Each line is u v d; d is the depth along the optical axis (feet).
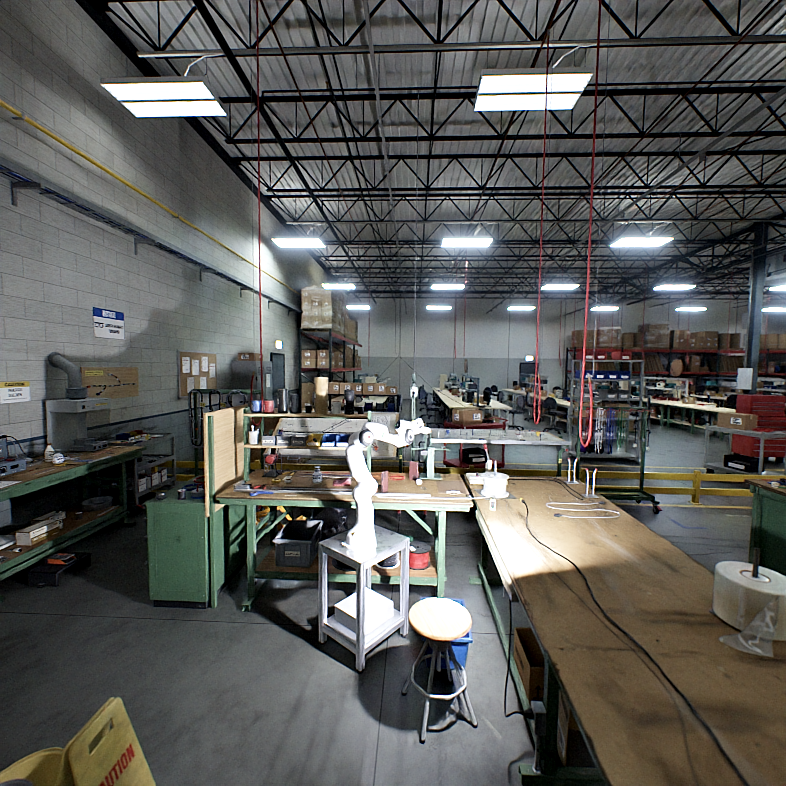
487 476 9.386
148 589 9.437
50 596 9.836
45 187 12.505
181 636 8.448
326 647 8.172
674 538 13.696
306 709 6.690
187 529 9.256
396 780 5.558
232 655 7.913
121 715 4.547
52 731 6.233
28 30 12.521
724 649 4.285
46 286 13.268
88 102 14.844
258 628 8.736
